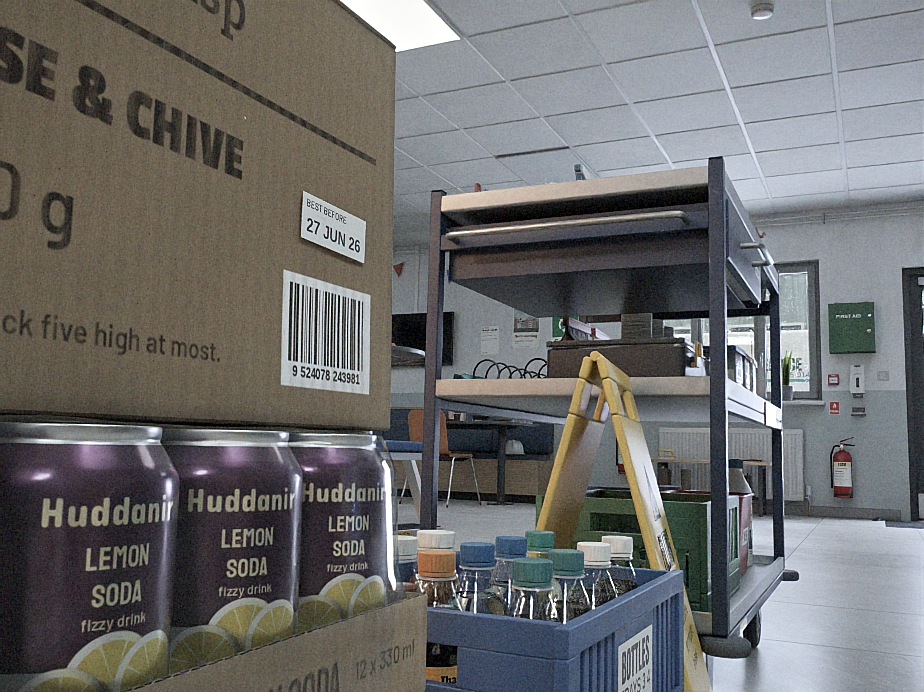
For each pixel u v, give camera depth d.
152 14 0.304
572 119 5.750
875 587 3.228
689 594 1.417
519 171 6.786
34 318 0.256
